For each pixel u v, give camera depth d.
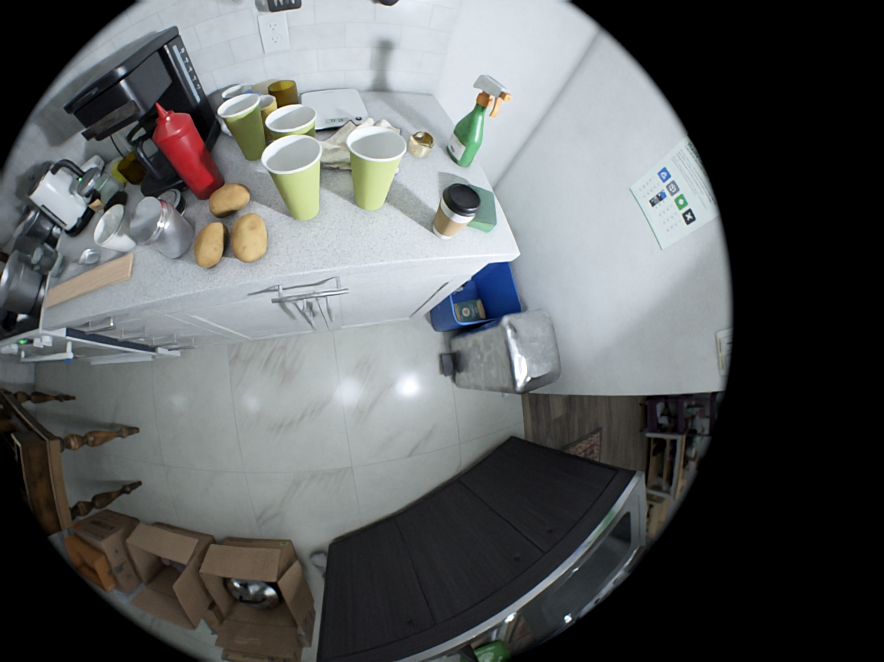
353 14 0.311
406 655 0.222
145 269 0.402
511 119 0.641
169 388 1.188
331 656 0.259
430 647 0.228
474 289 1.377
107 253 0.412
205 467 1.087
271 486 1.086
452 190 0.333
